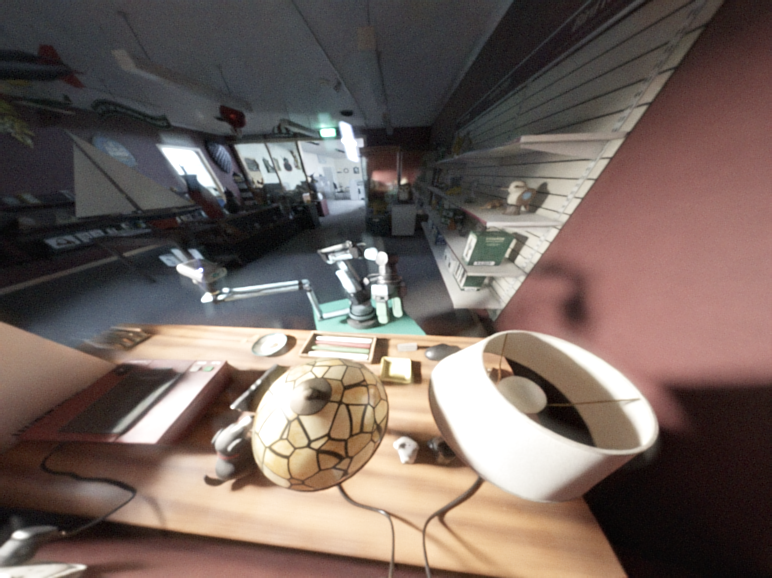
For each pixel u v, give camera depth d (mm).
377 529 316
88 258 2881
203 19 1399
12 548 222
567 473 181
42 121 2474
